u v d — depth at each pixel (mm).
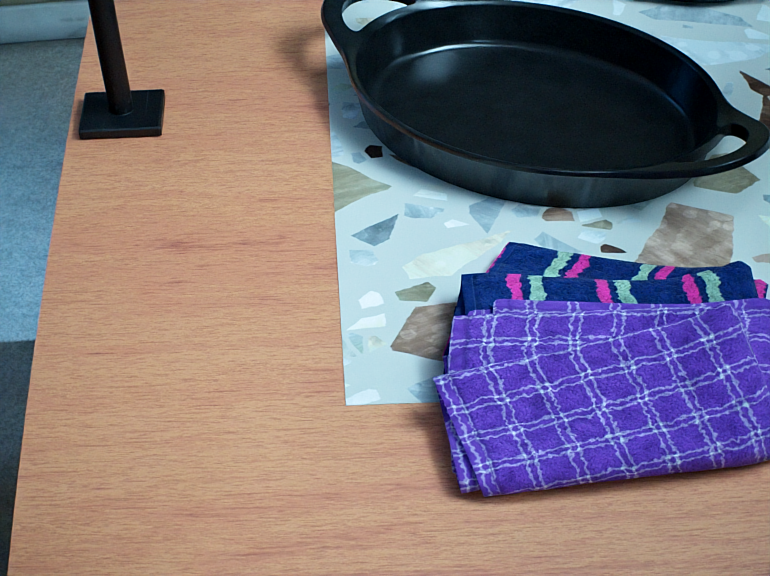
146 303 1067
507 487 922
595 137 1194
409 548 907
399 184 1159
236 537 914
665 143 1188
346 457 961
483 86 1246
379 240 1112
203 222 1130
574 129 1202
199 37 1314
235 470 954
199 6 1352
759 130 1103
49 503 934
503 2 1263
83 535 915
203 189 1159
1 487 1836
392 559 901
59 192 1158
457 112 1219
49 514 927
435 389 1003
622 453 924
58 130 2369
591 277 1057
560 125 1206
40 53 2532
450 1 1262
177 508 931
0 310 2068
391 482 946
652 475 931
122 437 974
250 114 1229
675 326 957
